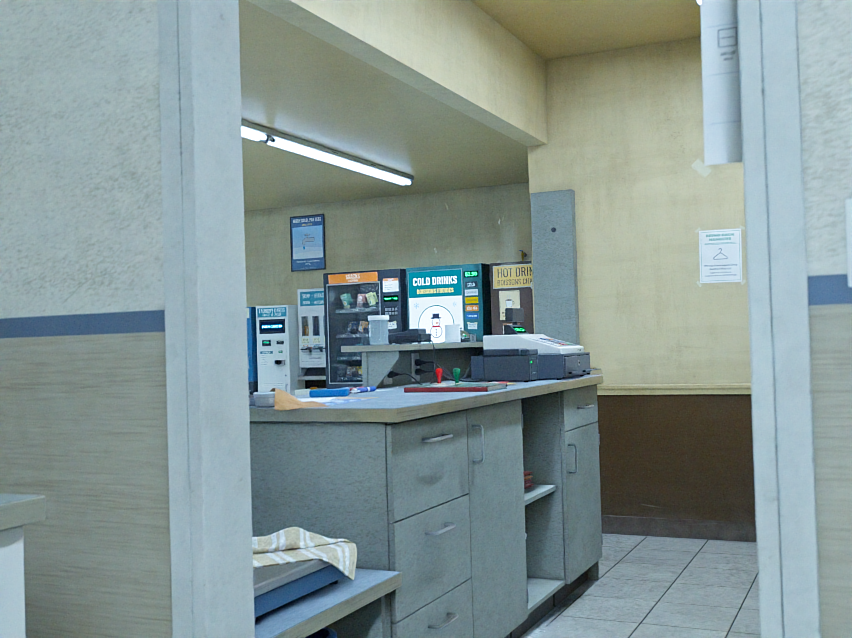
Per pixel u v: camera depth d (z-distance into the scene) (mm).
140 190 1769
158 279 1750
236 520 1775
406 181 9097
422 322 9426
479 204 10024
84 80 1828
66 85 1847
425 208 10283
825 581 1278
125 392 1781
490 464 3159
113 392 1793
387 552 2531
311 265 10866
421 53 4020
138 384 1768
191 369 1703
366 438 2559
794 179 1287
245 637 1787
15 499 1386
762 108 1305
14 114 1904
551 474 3920
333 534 2599
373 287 10460
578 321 5441
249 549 1808
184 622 1706
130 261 1778
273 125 6963
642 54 5314
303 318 10682
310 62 5447
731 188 5112
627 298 5340
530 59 5312
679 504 5214
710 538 5140
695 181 5190
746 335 5075
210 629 1696
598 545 4301
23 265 1891
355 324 10171
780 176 1294
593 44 5270
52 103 1862
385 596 2532
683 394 5209
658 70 5277
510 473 3324
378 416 2529
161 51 1736
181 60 1717
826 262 1280
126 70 1785
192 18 1712
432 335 9380
